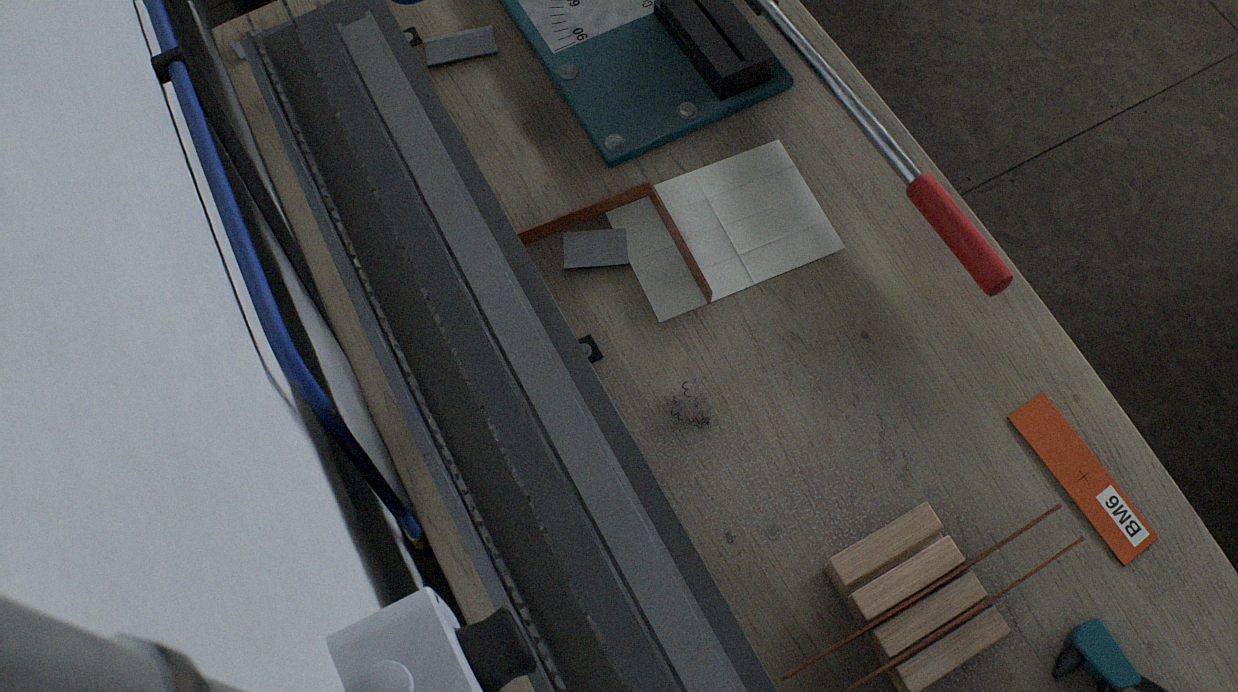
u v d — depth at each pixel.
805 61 0.929
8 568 0.188
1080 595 0.728
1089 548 0.744
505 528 0.717
